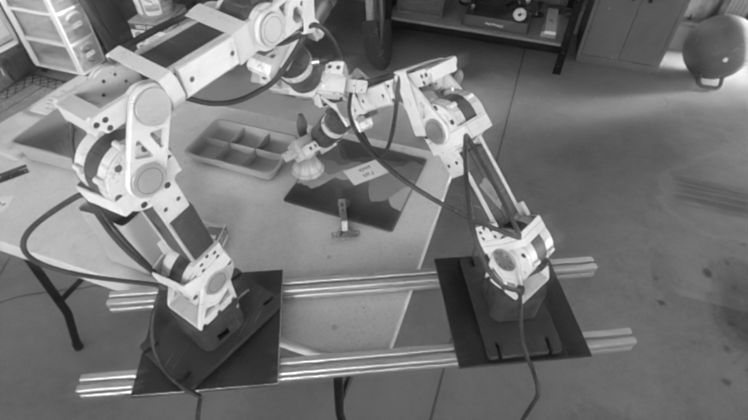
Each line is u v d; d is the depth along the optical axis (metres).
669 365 1.586
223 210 1.051
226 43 0.530
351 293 0.890
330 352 0.814
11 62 2.764
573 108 2.680
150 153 0.507
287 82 0.714
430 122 0.702
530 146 2.427
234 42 0.541
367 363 0.767
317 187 1.103
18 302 1.733
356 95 0.836
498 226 0.713
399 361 0.770
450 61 0.692
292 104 2.676
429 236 1.015
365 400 1.494
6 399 1.480
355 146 1.214
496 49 3.174
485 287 0.823
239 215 1.041
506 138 2.473
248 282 0.858
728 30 2.658
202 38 0.532
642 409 1.481
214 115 1.311
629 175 2.275
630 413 1.472
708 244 1.969
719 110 2.686
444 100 0.694
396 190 1.099
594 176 2.267
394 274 0.894
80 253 0.960
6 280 1.802
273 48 0.614
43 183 1.108
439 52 3.133
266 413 1.462
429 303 1.752
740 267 1.885
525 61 3.061
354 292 0.889
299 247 0.978
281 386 1.523
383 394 1.508
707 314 1.728
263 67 0.622
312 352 0.835
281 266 0.943
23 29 2.782
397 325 0.854
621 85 2.865
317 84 0.755
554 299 0.851
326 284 0.876
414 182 1.119
